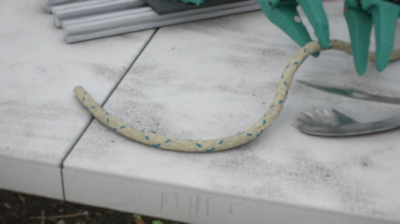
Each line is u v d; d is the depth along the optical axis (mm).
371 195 614
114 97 747
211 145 660
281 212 616
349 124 704
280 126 705
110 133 690
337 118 712
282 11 761
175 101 742
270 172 641
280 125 706
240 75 791
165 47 846
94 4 897
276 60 822
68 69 798
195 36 872
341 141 684
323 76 792
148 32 880
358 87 772
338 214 602
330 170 644
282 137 688
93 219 1723
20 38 863
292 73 704
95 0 908
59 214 1738
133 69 799
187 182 628
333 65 814
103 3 900
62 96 748
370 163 654
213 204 630
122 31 871
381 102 676
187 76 787
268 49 845
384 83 780
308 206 606
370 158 660
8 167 670
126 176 639
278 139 685
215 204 629
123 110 726
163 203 644
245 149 671
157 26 888
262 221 626
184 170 642
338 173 640
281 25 764
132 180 639
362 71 722
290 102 743
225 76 788
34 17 914
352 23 737
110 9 907
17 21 904
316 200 608
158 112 724
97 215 1736
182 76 787
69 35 848
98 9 896
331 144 679
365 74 797
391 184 627
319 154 665
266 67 807
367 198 610
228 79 783
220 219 637
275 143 680
